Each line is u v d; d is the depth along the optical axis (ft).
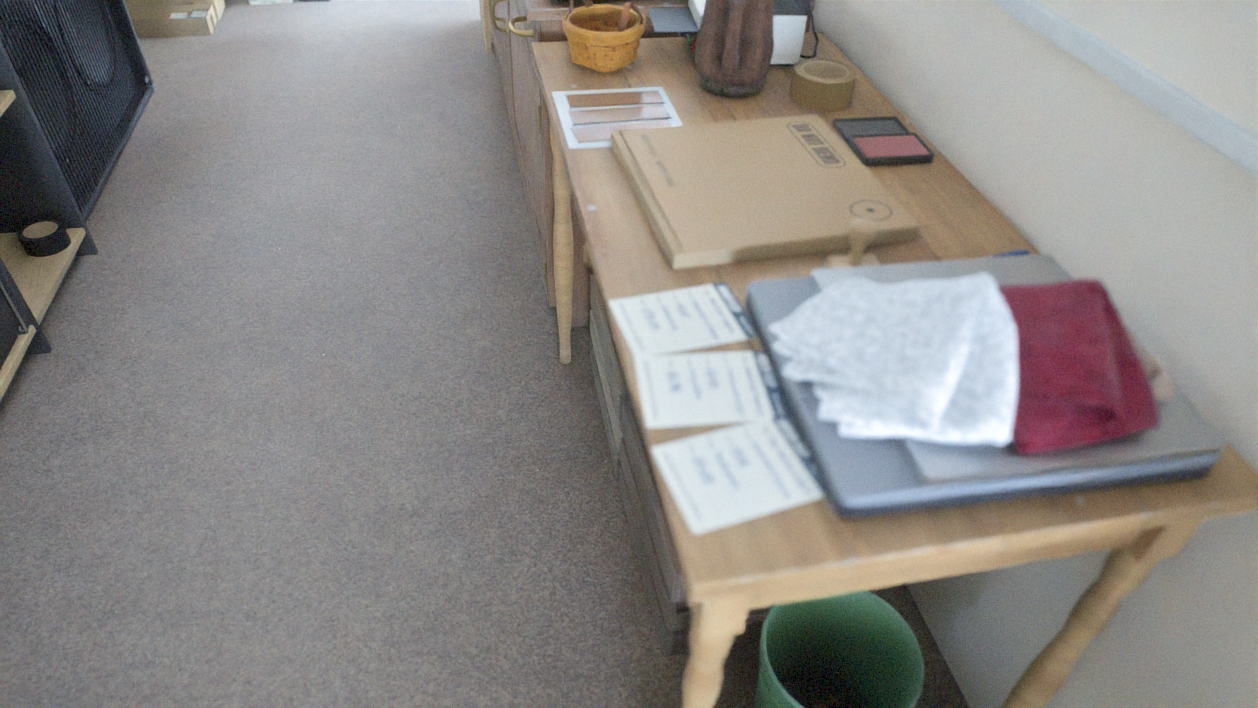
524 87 6.808
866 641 4.289
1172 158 2.917
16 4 6.992
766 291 3.086
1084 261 3.389
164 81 10.184
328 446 5.868
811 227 3.497
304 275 7.353
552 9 5.168
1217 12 2.688
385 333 6.809
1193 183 2.843
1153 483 2.596
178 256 7.489
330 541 5.273
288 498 5.513
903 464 2.468
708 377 2.875
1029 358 2.525
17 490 5.472
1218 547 2.899
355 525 5.372
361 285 7.278
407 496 5.565
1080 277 3.421
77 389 6.188
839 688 4.603
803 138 4.105
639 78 4.746
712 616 2.534
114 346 6.558
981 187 4.012
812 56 5.053
